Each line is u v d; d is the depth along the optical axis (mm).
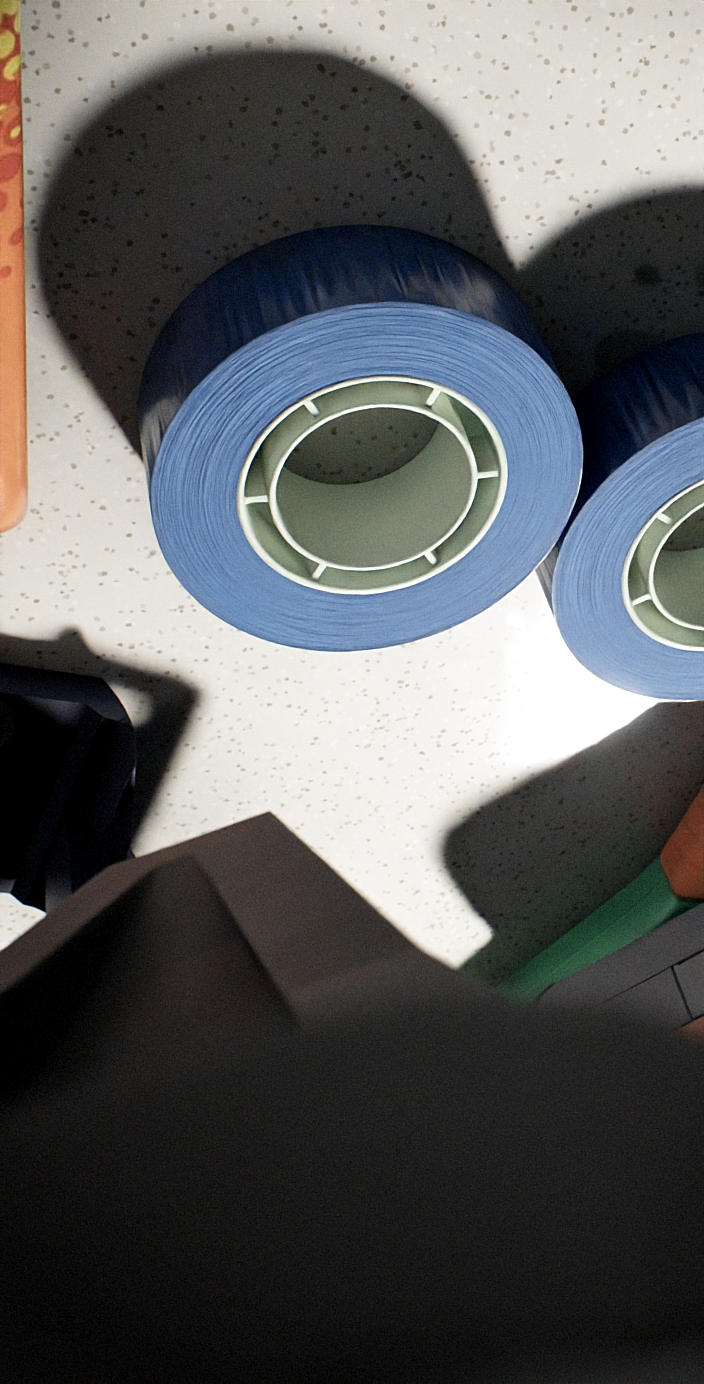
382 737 280
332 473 241
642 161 224
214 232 211
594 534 239
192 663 256
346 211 215
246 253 214
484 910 319
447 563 234
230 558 221
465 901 315
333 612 233
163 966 84
